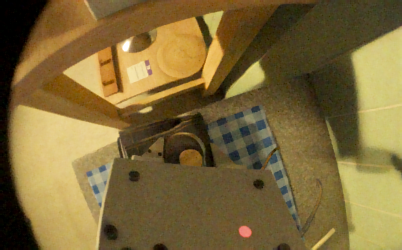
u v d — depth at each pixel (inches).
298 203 14.70
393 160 9.60
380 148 10.58
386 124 9.60
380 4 6.56
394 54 7.33
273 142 14.38
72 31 5.89
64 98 12.60
